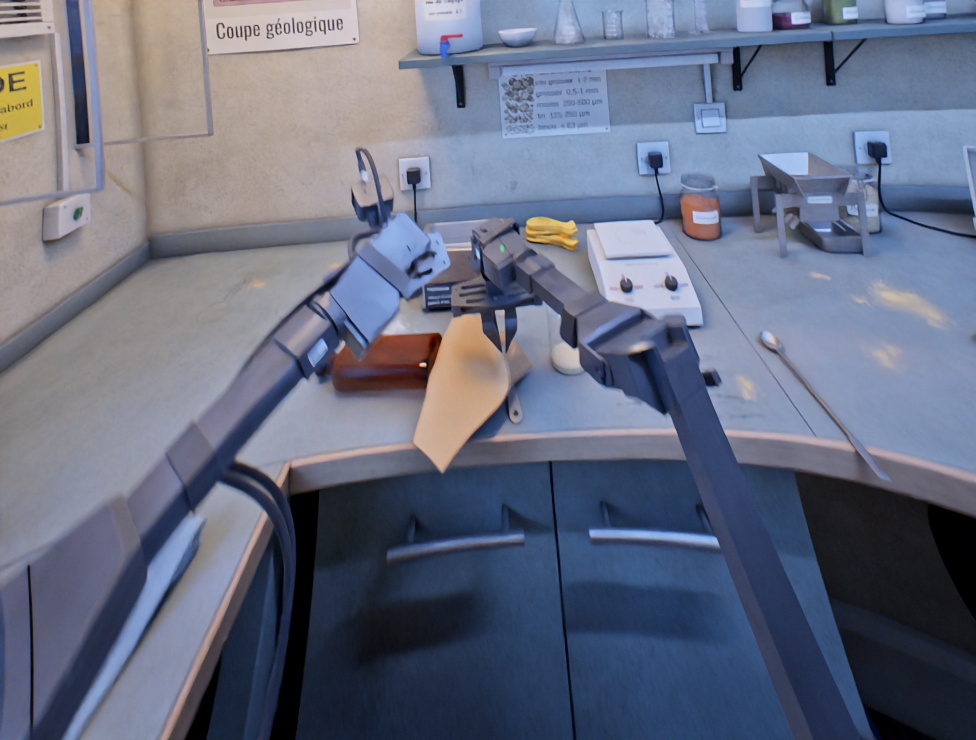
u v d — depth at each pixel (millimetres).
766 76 1427
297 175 1447
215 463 411
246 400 437
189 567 718
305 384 925
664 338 572
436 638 835
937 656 1440
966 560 1074
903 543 1447
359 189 669
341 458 789
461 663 835
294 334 474
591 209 1424
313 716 837
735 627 830
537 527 831
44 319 1179
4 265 1119
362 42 1437
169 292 1265
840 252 1217
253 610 819
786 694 486
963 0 1417
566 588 832
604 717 833
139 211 1429
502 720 835
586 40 1343
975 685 1437
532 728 835
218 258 1400
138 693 655
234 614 696
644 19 1427
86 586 378
